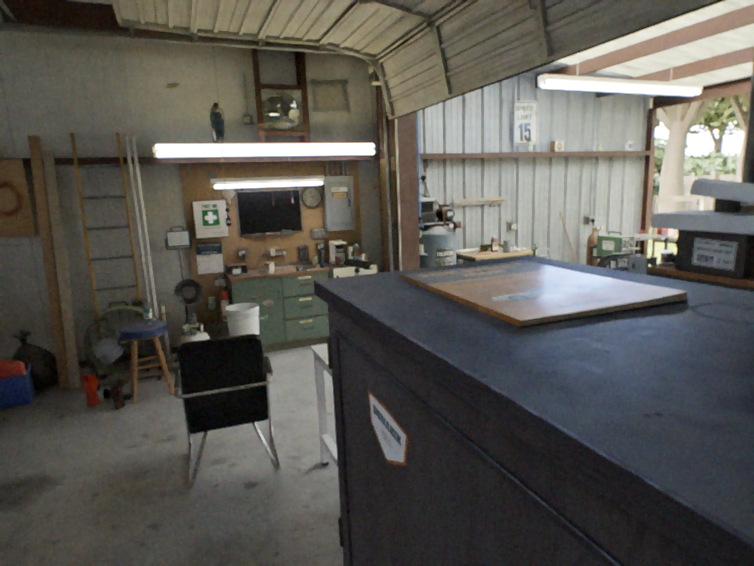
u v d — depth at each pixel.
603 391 0.289
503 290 0.546
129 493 2.939
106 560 2.399
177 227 5.360
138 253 5.247
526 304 0.479
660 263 1.586
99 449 3.474
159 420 3.889
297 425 3.709
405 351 0.420
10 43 4.548
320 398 3.058
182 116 5.201
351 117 5.917
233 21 4.225
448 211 6.071
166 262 5.372
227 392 2.863
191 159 5.117
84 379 4.204
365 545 0.657
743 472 0.205
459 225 5.990
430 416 0.420
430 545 0.457
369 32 4.485
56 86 4.737
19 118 4.666
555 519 0.281
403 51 4.635
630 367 0.324
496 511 0.344
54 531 2.627
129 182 5.115
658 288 0.514
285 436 3.548
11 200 4.564
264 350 5.441
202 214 5.281
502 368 0.331
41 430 3.802
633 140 7.784
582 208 7.601
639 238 7.358
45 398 4.423
